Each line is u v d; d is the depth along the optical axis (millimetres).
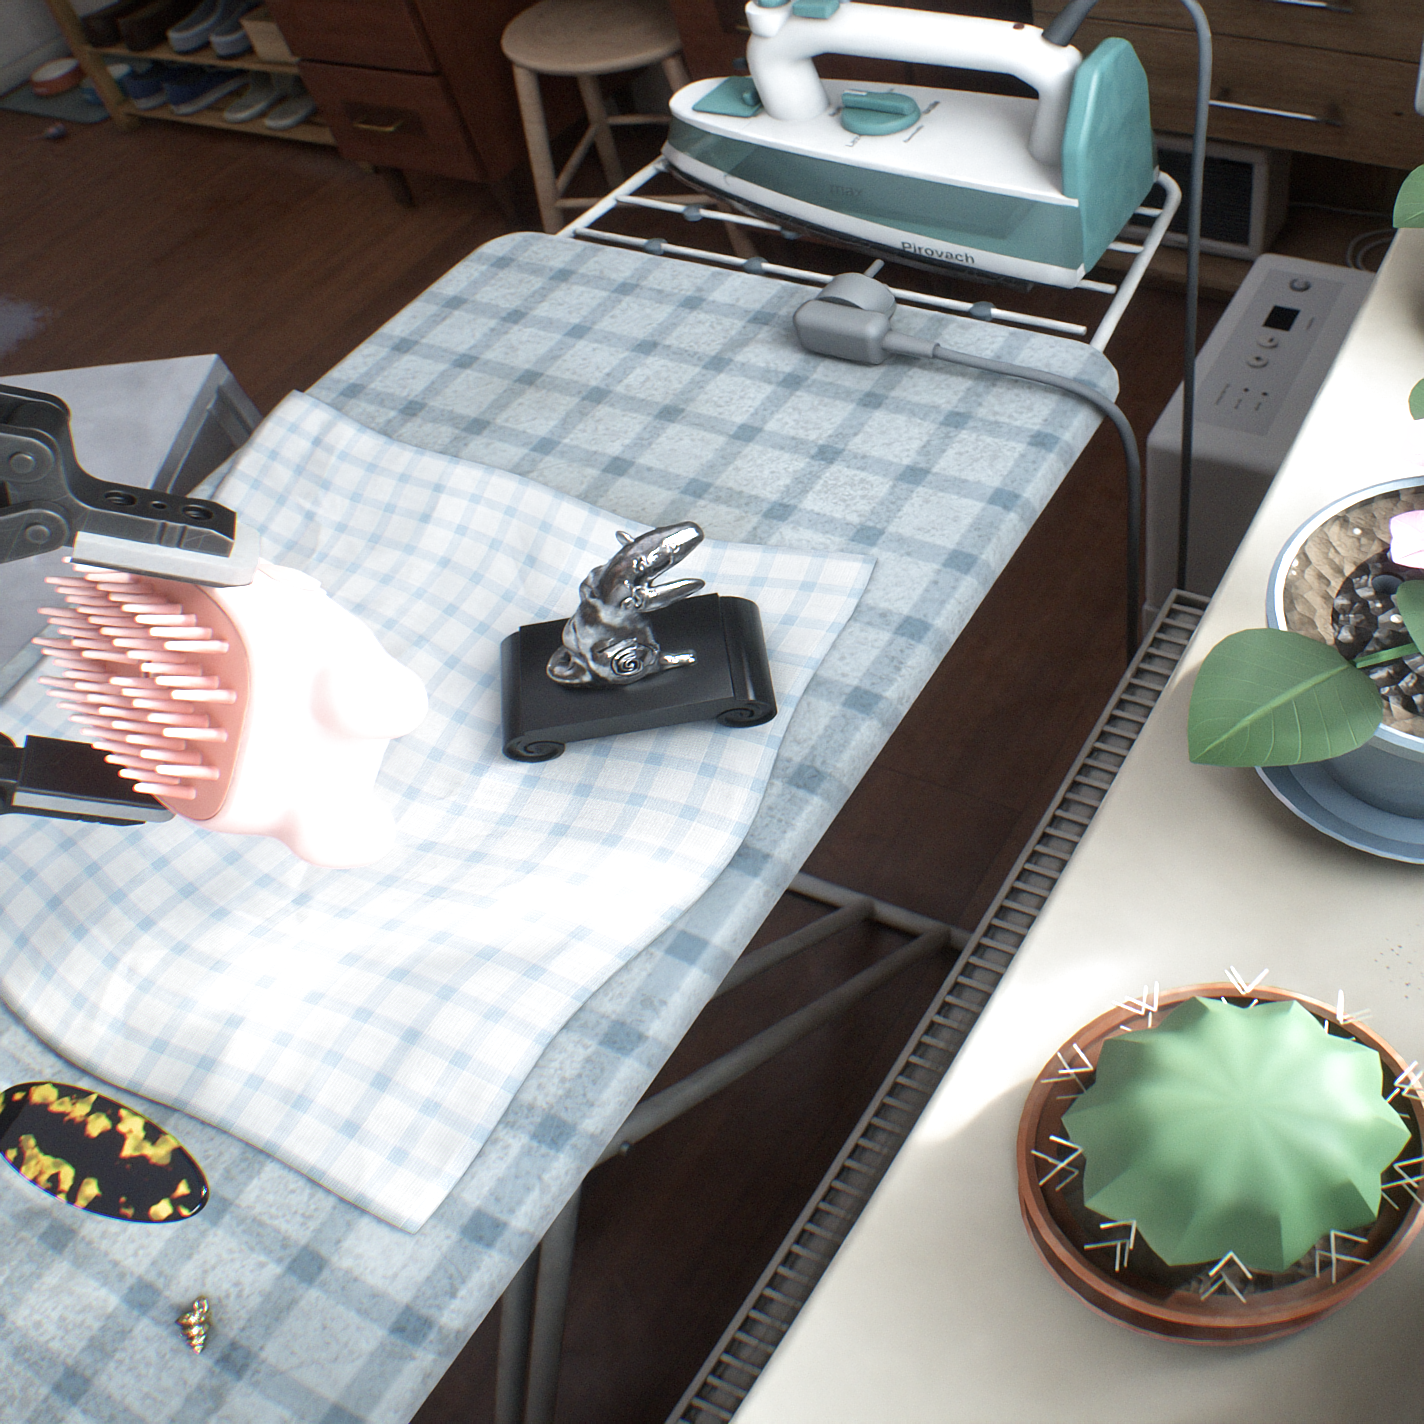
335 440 669
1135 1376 272
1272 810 385
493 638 568
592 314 730
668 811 498
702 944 460
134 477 741
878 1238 303
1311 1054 229
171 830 504
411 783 516
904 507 607
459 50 1997
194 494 652
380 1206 389
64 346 2183
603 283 750
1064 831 619
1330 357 1203
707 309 724
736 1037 1245
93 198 2556
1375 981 343
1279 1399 265
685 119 777
